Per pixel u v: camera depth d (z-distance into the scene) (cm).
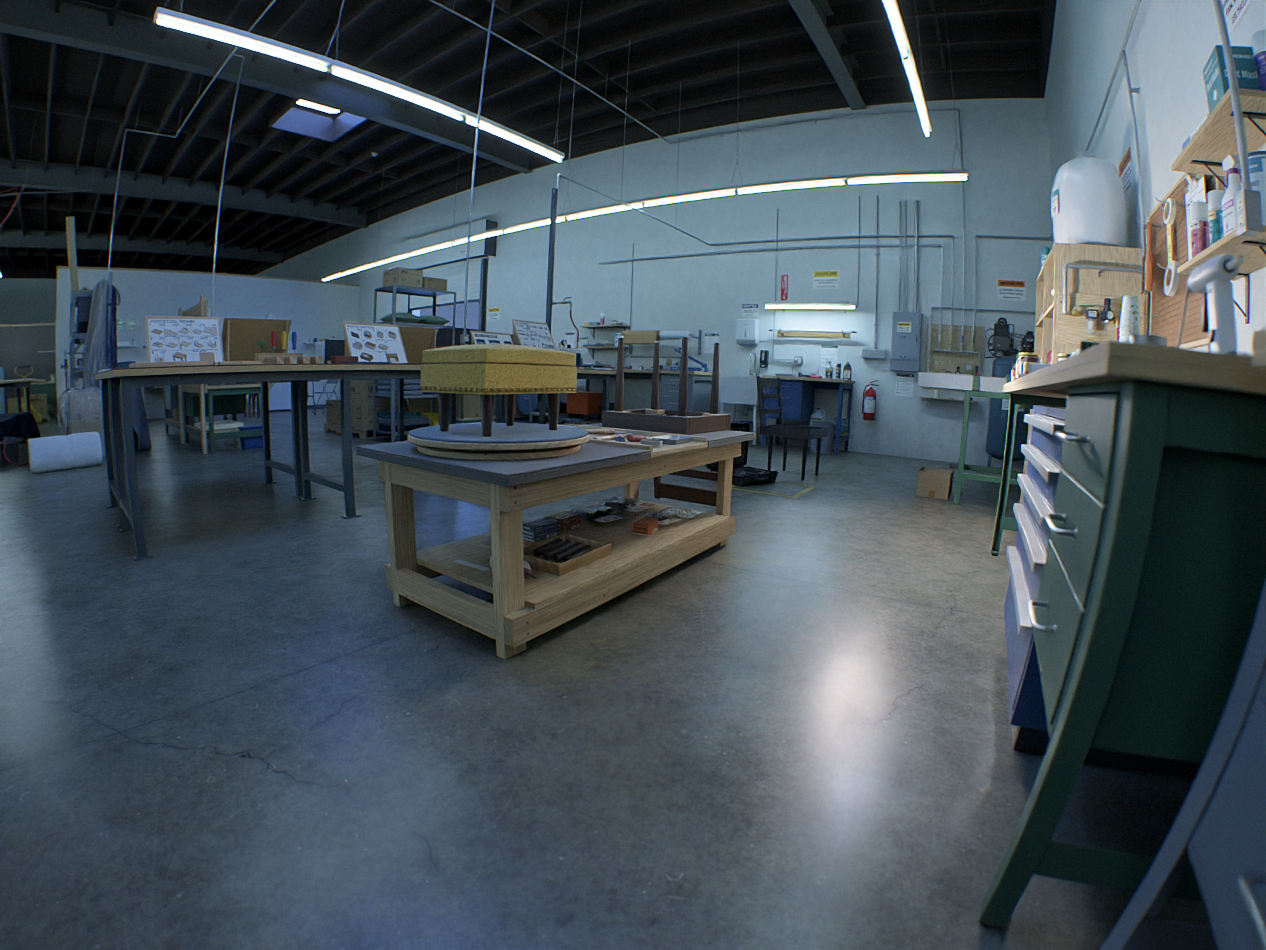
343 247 1301.3
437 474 157.1
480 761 105.9
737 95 670.9
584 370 443.8
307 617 162.5
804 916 69.4
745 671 150.6
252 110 615.7
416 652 149.8
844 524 319.0
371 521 282.4
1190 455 49.3
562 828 88.9
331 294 1201.7
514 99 726.1
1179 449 50.0
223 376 217.3
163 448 502.5
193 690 110.2
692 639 170.2
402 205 1132.5
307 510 294.8
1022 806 87.8
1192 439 46.0
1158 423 47.9
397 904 66.4
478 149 817.2
